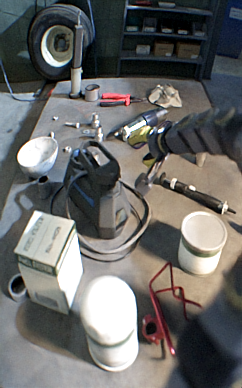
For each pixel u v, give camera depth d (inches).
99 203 22.23
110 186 22.05
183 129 18.24
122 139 35.31
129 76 129.28
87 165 21.52
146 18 112.91
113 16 107.85
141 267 24.45
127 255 24.57
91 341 16.13
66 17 87.39
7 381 14.98
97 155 29.43
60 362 17.45
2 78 105.29
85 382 17.26
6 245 21.47
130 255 24.90
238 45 178.04
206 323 8.01
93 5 100.68
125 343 16.68
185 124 18.16
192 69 139.43
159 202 29.81
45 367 16.76
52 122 34.75
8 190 67.33
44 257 16.49
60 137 32.95
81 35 33.69
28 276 17.38
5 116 89.34
